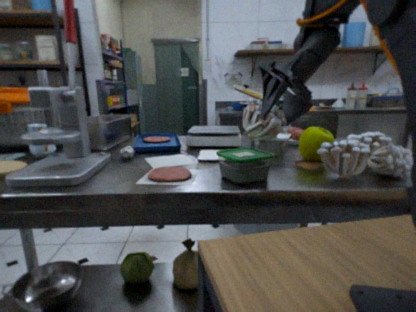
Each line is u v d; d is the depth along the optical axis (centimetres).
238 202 61.2
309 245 46.7
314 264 41.7
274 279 38.5
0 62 233.2
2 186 65.4
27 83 282.2
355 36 253.4
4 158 91.5
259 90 287.3
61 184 64.7
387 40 36.7
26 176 65.0
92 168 72.4
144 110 608.1
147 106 655.3
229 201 61.1
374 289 35.2
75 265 130.5
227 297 35.3
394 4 33.7
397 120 298.0
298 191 60.8
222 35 273.4
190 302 119.2
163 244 209.5
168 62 640.6
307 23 58.5
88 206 60.9
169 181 66.0
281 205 61.6
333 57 280.6
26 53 238.0
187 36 617.9
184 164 82.1
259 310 33.3
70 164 75.0
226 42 275.0
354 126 298.8
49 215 66.0
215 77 283.2
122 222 66.8
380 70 284.7
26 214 65.8
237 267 41.1
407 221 54.8
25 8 242.8
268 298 35.1
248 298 35.1
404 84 35.3
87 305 118.9
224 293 36.0
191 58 638.3
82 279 134.9
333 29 60.2
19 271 182.3
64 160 79.4
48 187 64.3
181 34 616.7
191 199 60.8
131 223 66.9
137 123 532.4
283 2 267.1
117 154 96.3
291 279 38.5
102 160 80.1
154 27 612.4
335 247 46.1
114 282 132.3
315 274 39.6
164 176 67.0
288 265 41.5
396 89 289.8
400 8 34.0
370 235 49.8
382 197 61.4
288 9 268.7
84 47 274.3
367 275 39.4
